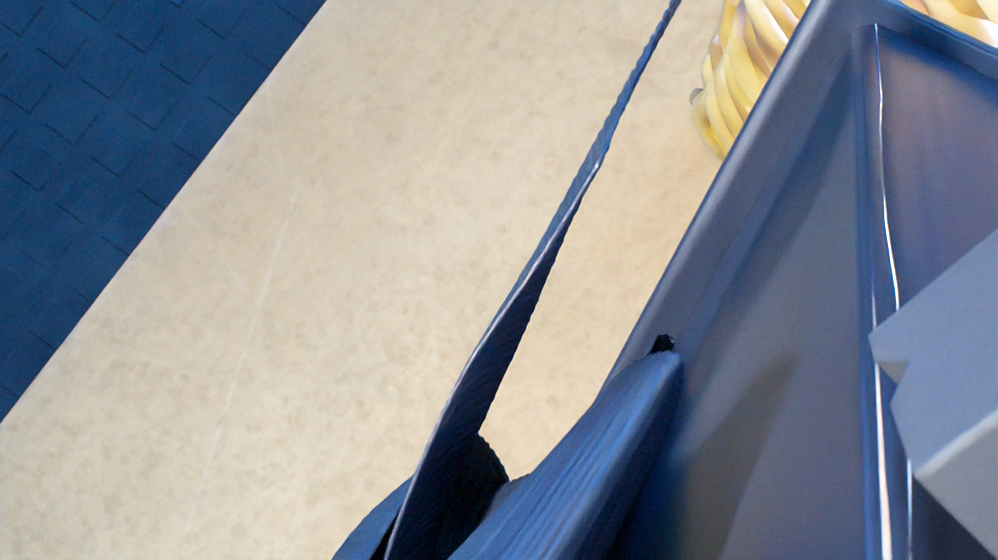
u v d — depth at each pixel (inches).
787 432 4.09
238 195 18.34
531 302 5.15
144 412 18.02
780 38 13.48
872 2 5.91
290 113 18.45
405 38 18.50
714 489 4.64
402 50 18.48
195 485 17.85
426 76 18.41
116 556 17.79
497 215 18.10
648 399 3.88
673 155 18.07
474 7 18.50
